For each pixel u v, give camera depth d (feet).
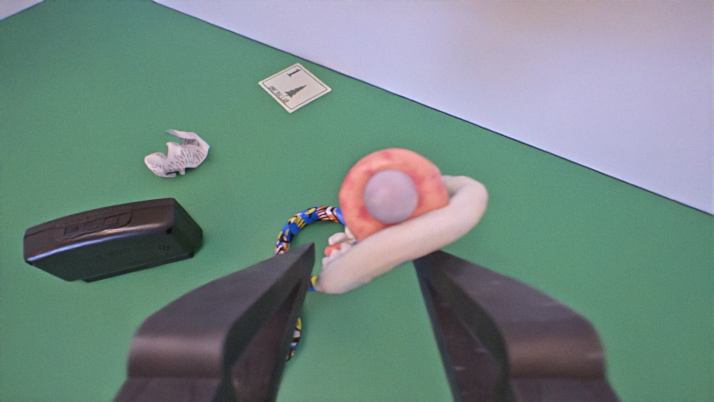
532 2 0.921
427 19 1.120
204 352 0.220
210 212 1.127
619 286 0.956
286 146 1.284
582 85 1.006
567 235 1.049
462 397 0.307
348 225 0.393
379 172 0.349
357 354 0.874
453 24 1.084
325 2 1.293
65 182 1.212
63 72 1.578
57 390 0.844
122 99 1.460
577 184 1.155
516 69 1.079
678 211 1.087
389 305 0.942
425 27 1.144
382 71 1.387
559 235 1.049
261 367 0.330
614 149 1.095
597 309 0.923
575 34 0.921
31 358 0.887
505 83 1.134
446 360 0.347
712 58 0.804
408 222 0.348
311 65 1.563
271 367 0.330
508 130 1.263
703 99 0.871
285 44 1.590
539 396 0.209
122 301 0.966
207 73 1.548
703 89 0.856
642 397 0.807
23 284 1.001
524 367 0.217
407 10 1.135
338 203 1.135
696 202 1.075
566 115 1.100
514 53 1.046
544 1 0.905
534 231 1.059
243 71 1.550
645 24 0.826
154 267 1.022
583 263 0.997
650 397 0.806
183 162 1.196
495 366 0.329
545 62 1.016
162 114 1.401
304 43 1.516
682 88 0.879
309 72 1.525
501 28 1.014
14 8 1.880
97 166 1.251
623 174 1.141
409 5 1.118
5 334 0.923
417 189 0.364
